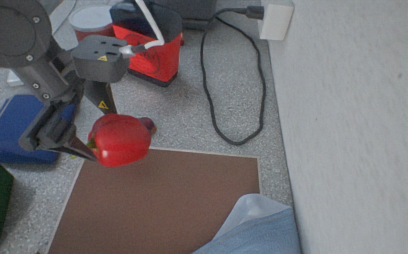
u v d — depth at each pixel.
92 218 0.357
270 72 0.595
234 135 0.471
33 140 0.254
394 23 0.206
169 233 0.351
